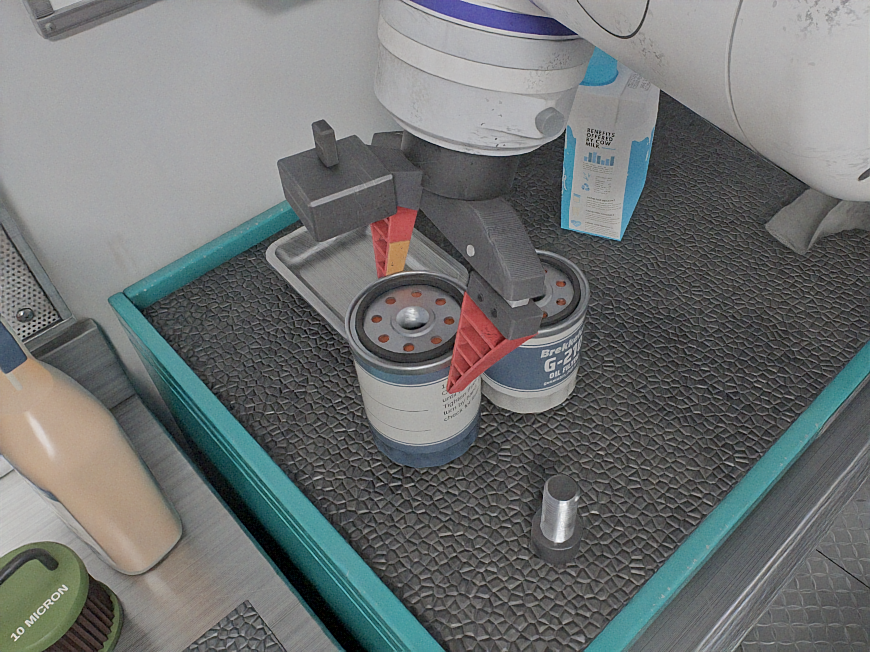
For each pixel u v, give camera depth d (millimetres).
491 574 440
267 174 651
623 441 497
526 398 493
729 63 168
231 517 571
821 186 176
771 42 154
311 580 578
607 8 202
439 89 304
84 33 486
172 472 602
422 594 434
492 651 410
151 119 550
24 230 529
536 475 483
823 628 1349
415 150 348
